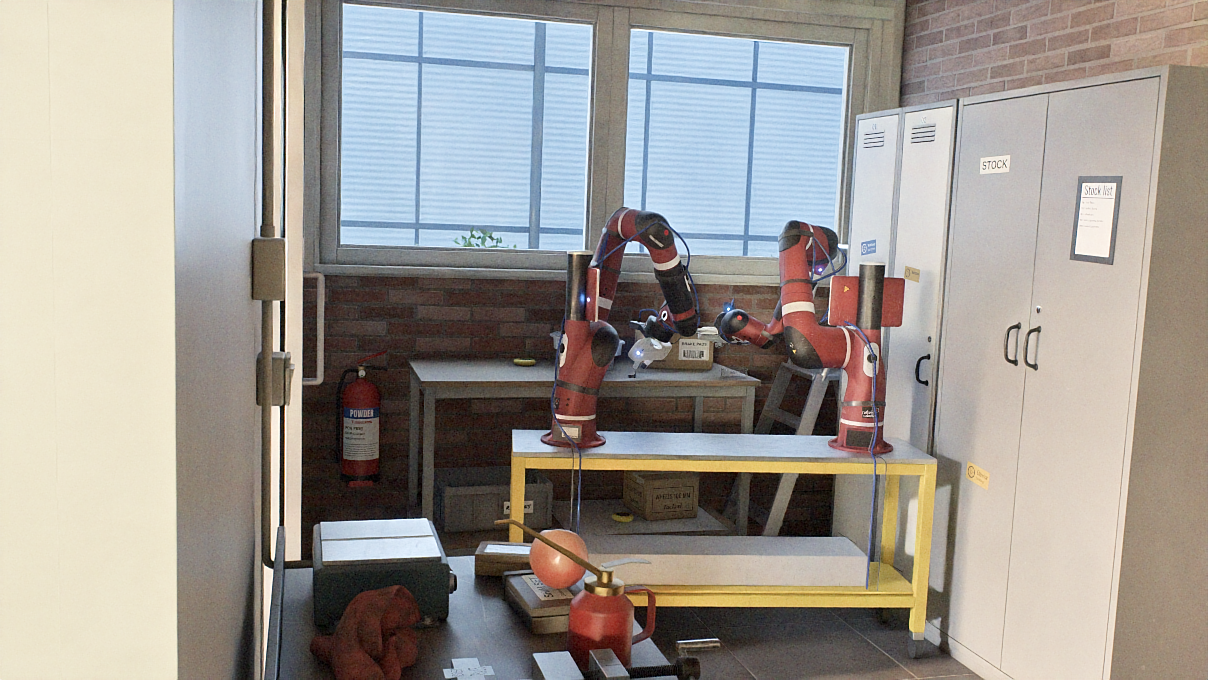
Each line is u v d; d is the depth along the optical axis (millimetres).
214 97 827
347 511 4382
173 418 548
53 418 538
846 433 3559
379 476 4272
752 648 3590
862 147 4169
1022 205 3237
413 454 4310
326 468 4339
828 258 3702
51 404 537
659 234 3532
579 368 3442
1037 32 3885
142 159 529
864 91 4773
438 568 1416
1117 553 2849
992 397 3371
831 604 3502
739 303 4712
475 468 4280
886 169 3995
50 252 528
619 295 4566
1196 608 2922
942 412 3634
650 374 4100
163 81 528
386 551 1440
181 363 576
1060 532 3064
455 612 1455
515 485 3357
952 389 3579
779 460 3426
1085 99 2978
